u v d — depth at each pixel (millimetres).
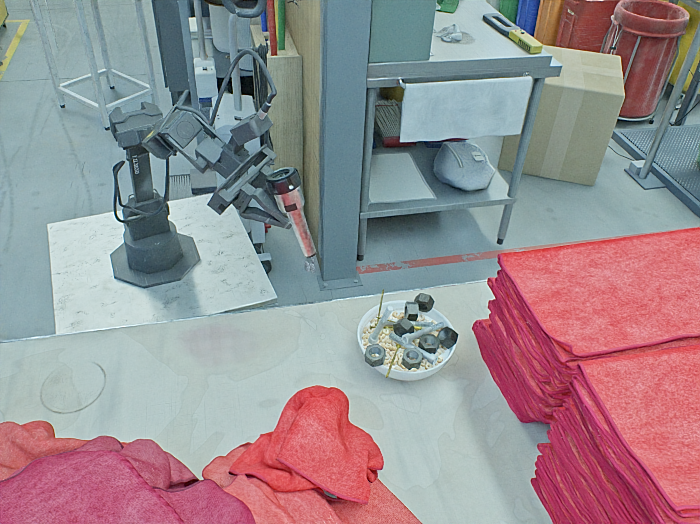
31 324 2327
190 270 1494
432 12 2059
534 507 866
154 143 958
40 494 623
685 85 3869
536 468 914
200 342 1077
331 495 835
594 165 3169
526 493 882
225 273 1491
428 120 2214
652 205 3134
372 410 981
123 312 1376
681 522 590
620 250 944
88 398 976
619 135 3604
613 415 689
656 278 901
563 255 926
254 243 2515
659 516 608
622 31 3525
